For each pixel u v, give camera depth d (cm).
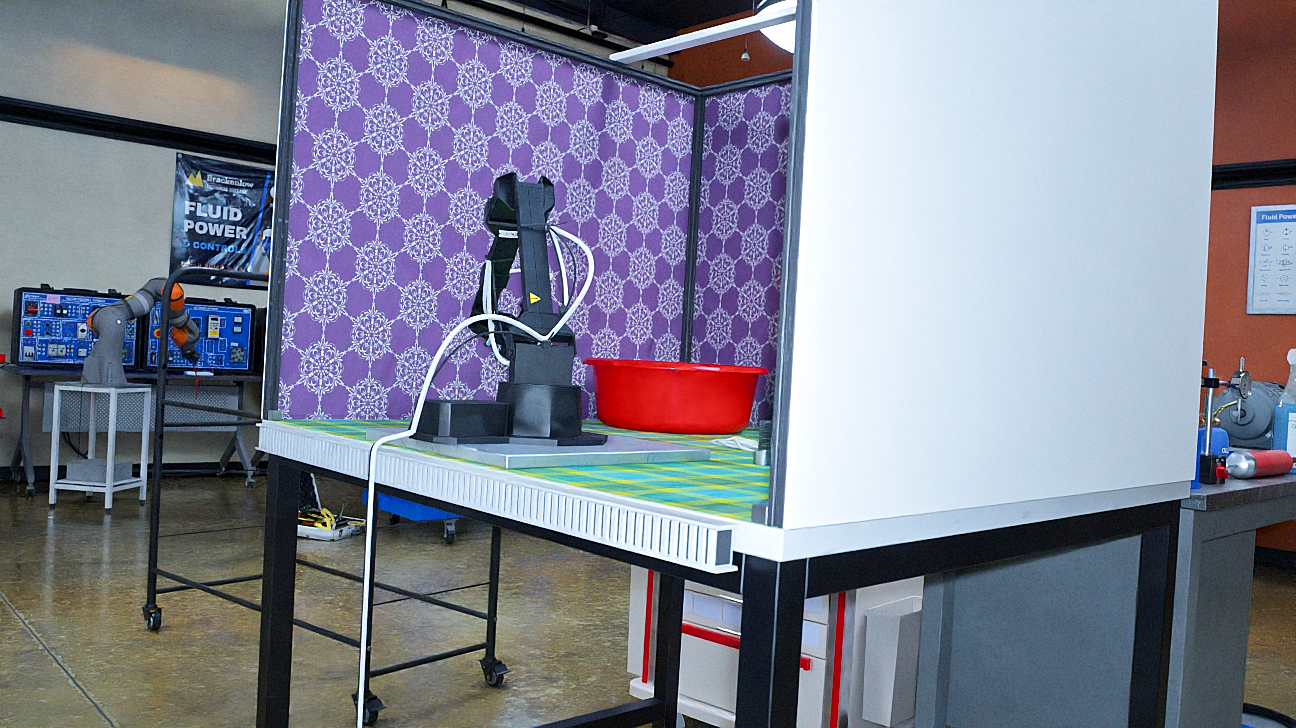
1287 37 604.9
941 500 109.2
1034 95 120.1
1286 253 601.4
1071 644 198.2
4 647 315.9
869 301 98.7
